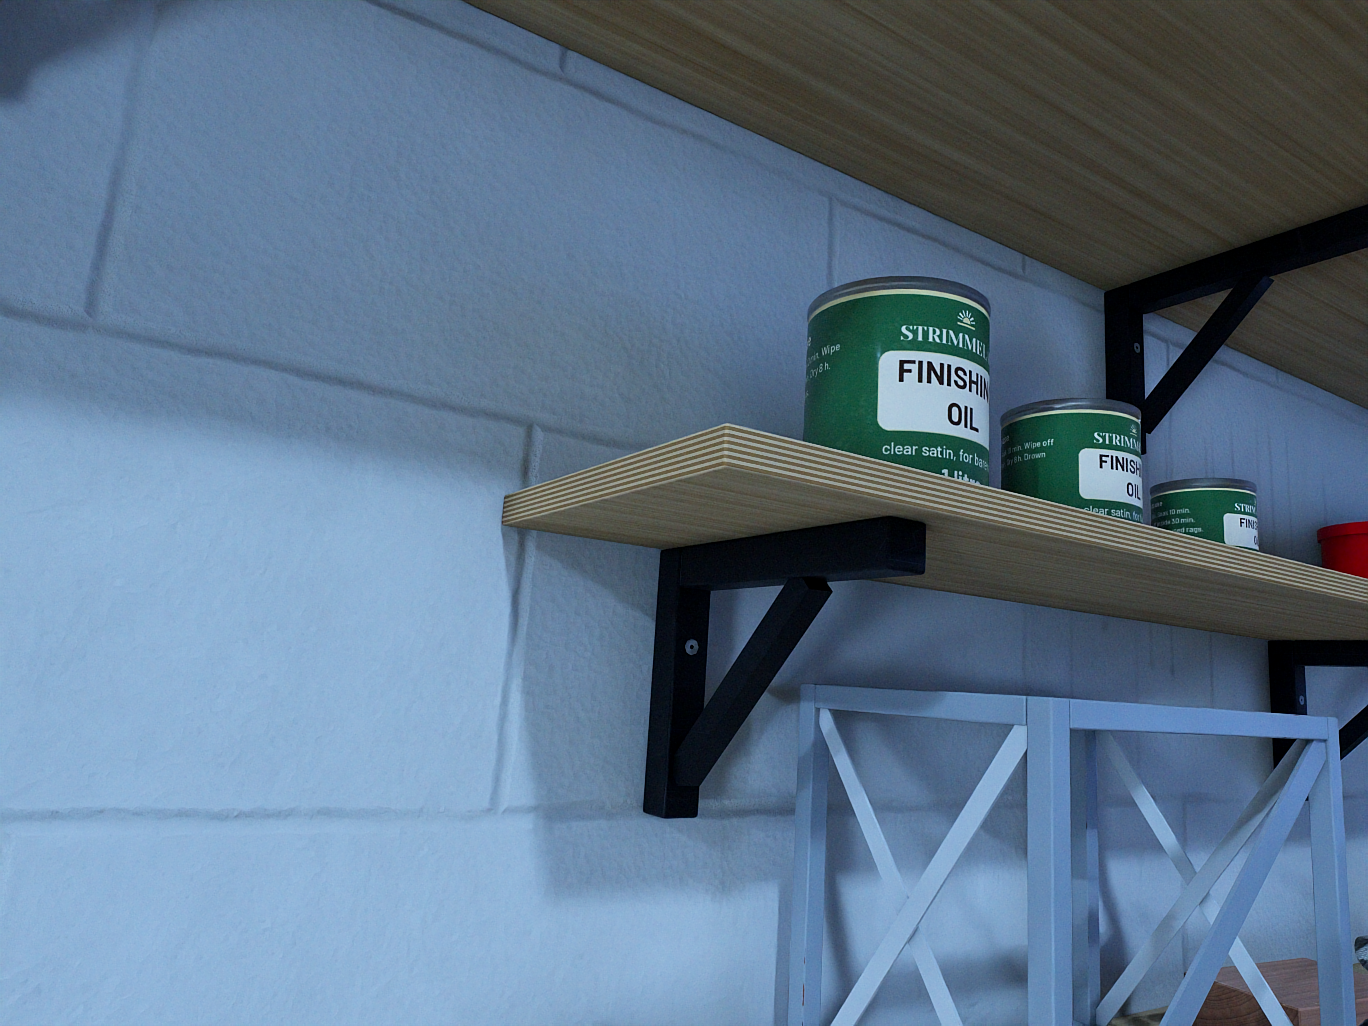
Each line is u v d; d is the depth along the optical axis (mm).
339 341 504
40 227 436
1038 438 632
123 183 457
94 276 445
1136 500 622
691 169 649
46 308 433
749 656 511
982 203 759
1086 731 756
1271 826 566
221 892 444
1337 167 678
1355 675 1096
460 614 523
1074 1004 729
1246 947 907
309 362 494
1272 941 934
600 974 543
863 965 649
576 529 537
